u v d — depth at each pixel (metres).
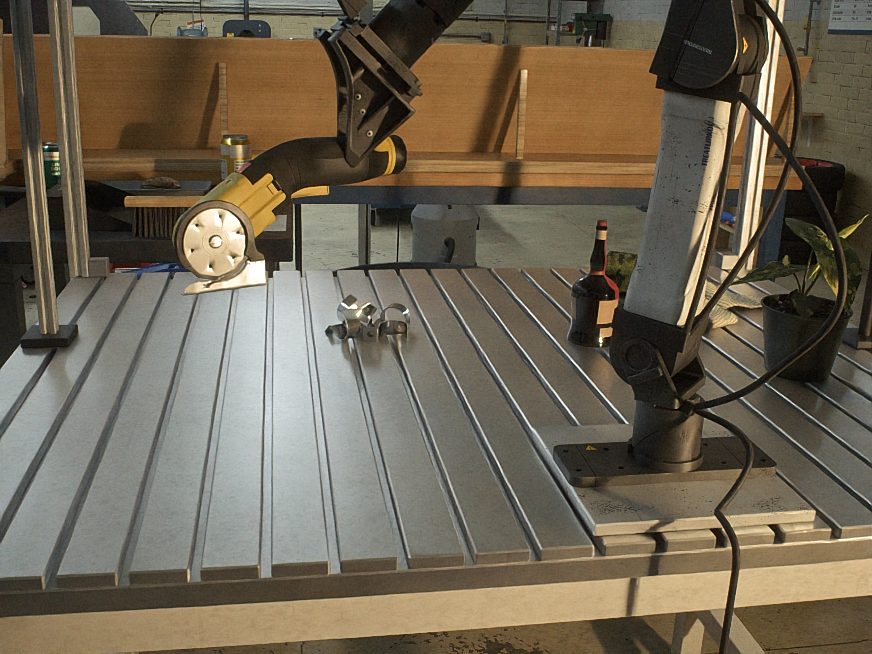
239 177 0.850
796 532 0.795
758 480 0.858
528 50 2.394
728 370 1.177
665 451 0.846
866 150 5.434
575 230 6.290
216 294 1.437
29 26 1.087
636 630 2.077
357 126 0.885
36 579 0.694
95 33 10.530
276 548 0.745
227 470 0.873
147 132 2.438
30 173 1.135
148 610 0.728
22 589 0.695
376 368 1.147
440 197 2.477
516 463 0.906
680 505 0.809
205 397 1.042
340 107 0.929
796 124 0.745
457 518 0.825
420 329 1.300
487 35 11.705
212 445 0.952
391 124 0.891
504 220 6.545
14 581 0.692
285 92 2.402
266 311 1.363
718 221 0.753
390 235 5.961
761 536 0.790
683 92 0.753
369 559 0.735
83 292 1.427
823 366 1.139
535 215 6.759
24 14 1.080
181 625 0.737
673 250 0.803
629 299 0.828
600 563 0.771
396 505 0.821
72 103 1.426
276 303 1.400
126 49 2.265
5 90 2.302
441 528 0.784
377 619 0.764
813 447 0.960
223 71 2.315
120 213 1.988
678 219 0.795
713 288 1.467
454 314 1.415
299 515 0.797
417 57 0.893
